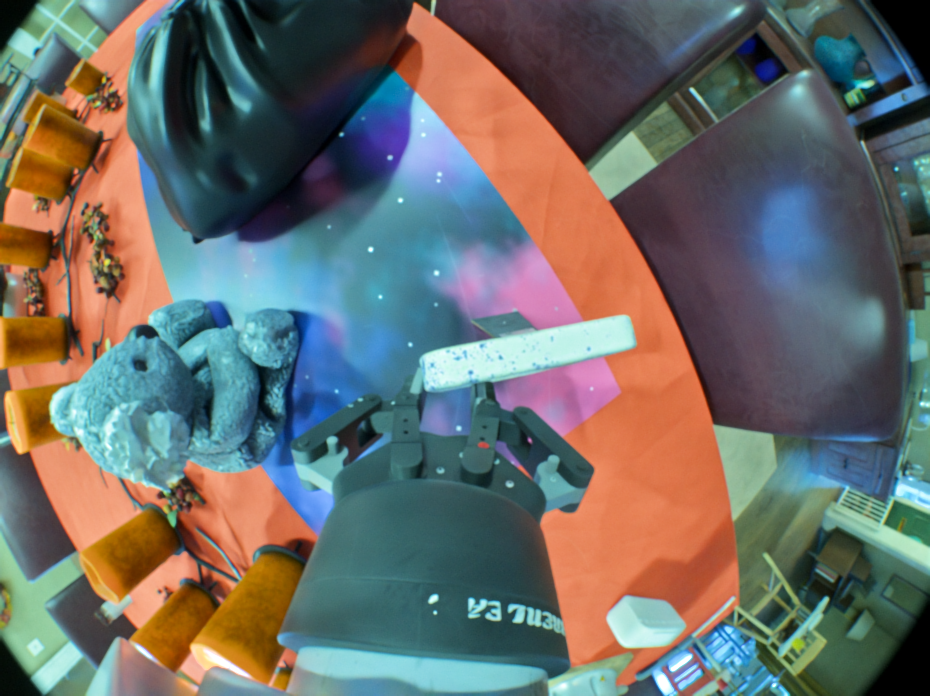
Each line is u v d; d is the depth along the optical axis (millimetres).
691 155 208
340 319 274
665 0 111
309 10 121
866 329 107
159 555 210
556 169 273
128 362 124
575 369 284
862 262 94
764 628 749
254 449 239
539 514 95
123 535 177
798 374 199
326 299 273
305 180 265
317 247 270
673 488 299
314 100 184
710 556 312
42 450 261
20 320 132
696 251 263
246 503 283
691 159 210
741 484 1137
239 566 287
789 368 209
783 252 170
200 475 279
